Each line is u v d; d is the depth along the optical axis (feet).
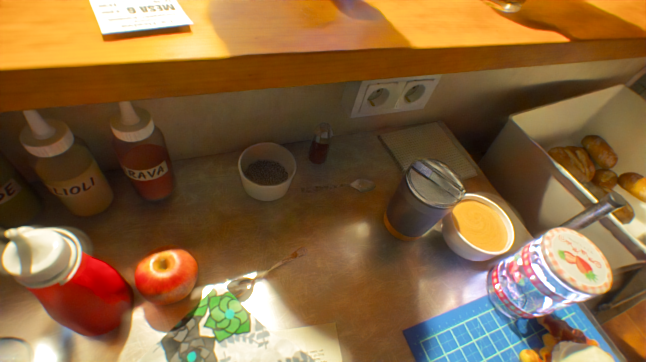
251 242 1.552
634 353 4.816
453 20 1.510
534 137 2.817
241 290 1.406
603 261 1.296
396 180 1.962
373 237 1.698
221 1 1.217
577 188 1.980
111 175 1.617
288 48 1.120
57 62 0.874
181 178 1.684
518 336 1.521
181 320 1.294
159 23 1.033
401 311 1.495
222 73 1.070
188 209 1.590
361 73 1.297
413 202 1.460
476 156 2.932
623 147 2.988
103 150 1.543
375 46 1.238
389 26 1.354
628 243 1.823
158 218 1.533
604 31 1.816
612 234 1.884
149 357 1.199
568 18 1.824
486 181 2.105
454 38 1.404
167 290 1.181
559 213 2.131
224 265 1.463
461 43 1.390
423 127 2.260
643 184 2.693
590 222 1.775
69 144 1.194
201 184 1.686
